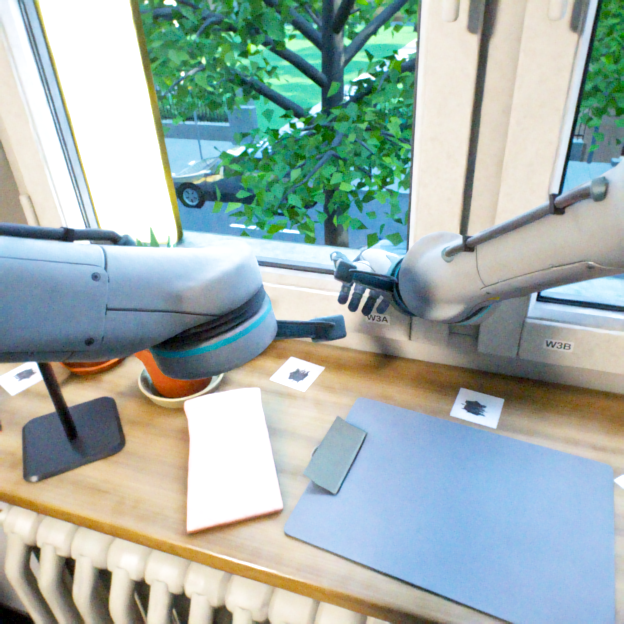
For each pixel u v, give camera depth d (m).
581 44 0.525
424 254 0.462
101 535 0.731
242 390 0.707
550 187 0.604
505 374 0.773
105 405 0.736
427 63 0.574
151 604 0.691
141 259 0.275
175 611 0.748
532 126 0.573
